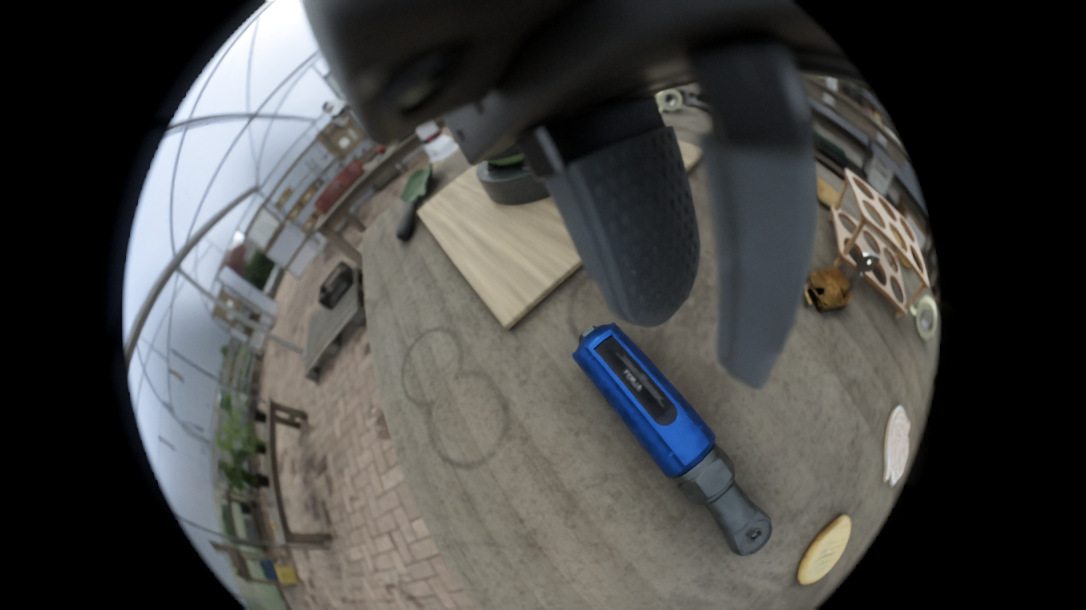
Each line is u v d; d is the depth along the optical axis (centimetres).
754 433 12.5
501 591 12.7
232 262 606.3
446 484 19.6
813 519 5.5
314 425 153.8
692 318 18.8
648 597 9.1
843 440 7.1
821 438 8.9
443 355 26.9
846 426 7.5
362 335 175.1
